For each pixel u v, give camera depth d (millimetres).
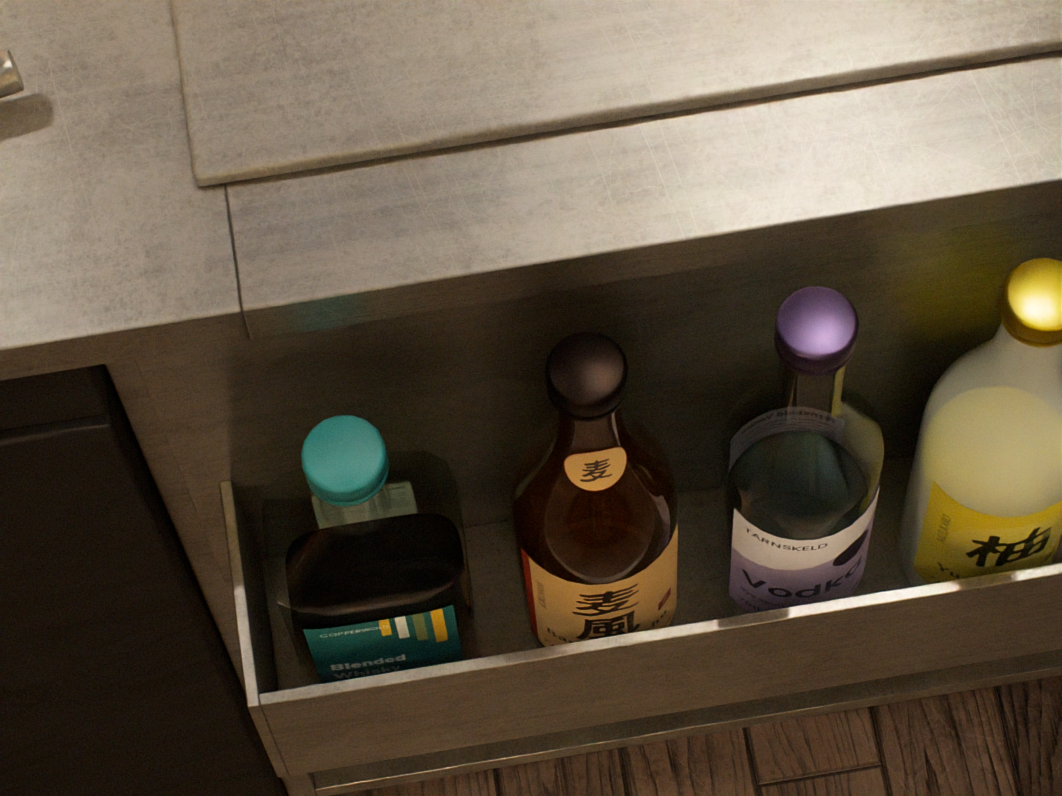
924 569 1407
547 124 1197
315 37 1216
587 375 1175
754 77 1199
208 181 1195
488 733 1412
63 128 1216
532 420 1357
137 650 1551
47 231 1196
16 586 1440
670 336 1296
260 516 1412
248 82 1208
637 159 1198
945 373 1298
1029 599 1355
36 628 1498
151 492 1400
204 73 1211
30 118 1218
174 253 1190
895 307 1305
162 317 1178
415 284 1181
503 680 1342
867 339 1333
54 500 1350
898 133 1198
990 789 2007
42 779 1728
